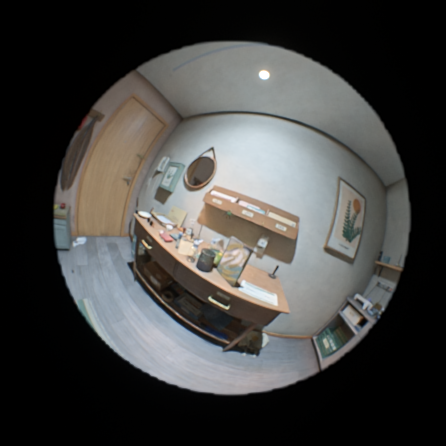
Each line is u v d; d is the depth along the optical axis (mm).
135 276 666
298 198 707
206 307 650
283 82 279
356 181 512
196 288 435
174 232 746
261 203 770
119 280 511
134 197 1215
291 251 689
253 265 754
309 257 641
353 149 454
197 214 917
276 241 728
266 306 324
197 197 934
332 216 609
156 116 793
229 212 739
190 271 450
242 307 368
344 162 562
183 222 953
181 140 1126
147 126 800
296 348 319
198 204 924
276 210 737
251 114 884
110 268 520
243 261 411
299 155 718
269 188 775
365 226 454
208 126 1025
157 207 1089
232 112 962
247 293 391
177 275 470
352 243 501
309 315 532
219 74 329
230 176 868
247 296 370
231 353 343
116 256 732
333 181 615
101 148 343
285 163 751
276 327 605
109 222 852
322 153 648
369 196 433
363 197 464
